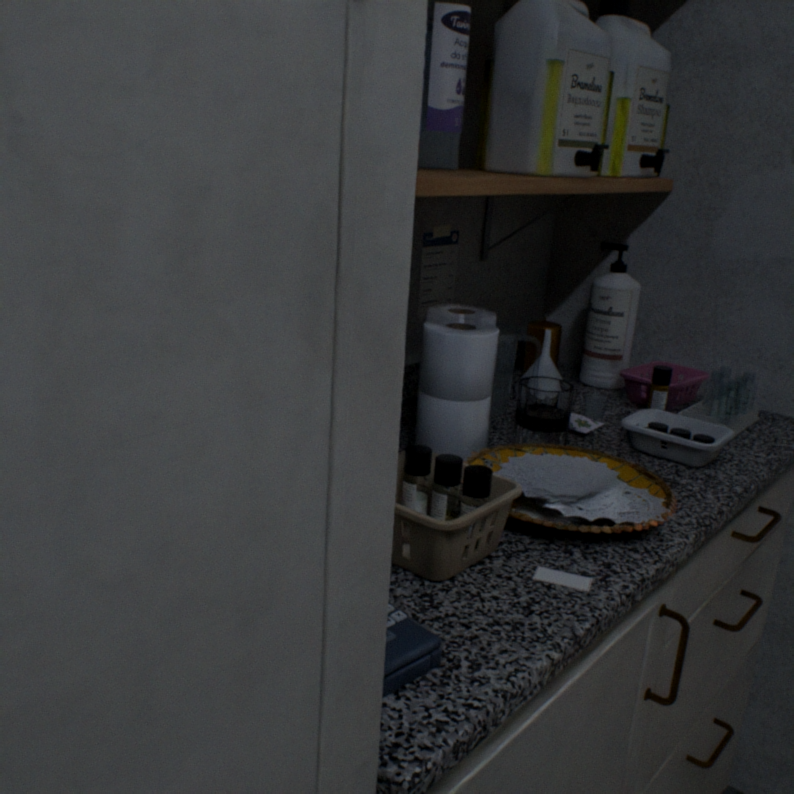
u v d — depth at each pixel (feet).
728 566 4.228
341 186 1.427
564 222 5.718
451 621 2.642
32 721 1.209
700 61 4.946
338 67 1.364
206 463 1.349
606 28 4.516
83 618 1.235
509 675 2.393
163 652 1.376
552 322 5.399
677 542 3.278
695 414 4.463
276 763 1.687
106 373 1.166
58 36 1.003
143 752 1.395
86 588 1.227
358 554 1.733
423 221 4.645
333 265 1.467
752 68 4.773
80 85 1.038
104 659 1.284
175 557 1.346
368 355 1.602
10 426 1.075
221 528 1.410
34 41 0.983
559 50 3.909
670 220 5.247
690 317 5.287
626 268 5.188
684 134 5.088
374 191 1.503
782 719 5.419
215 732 1.522
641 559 3.123
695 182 5.103
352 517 1.686
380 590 1.829
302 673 1.682
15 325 1.048
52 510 1.152
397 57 1.466
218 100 1.200
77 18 1.016
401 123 1.516
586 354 5.335
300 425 1.501
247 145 1.260
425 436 3.929
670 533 3.352
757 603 4.455
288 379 1.449
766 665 5.417
